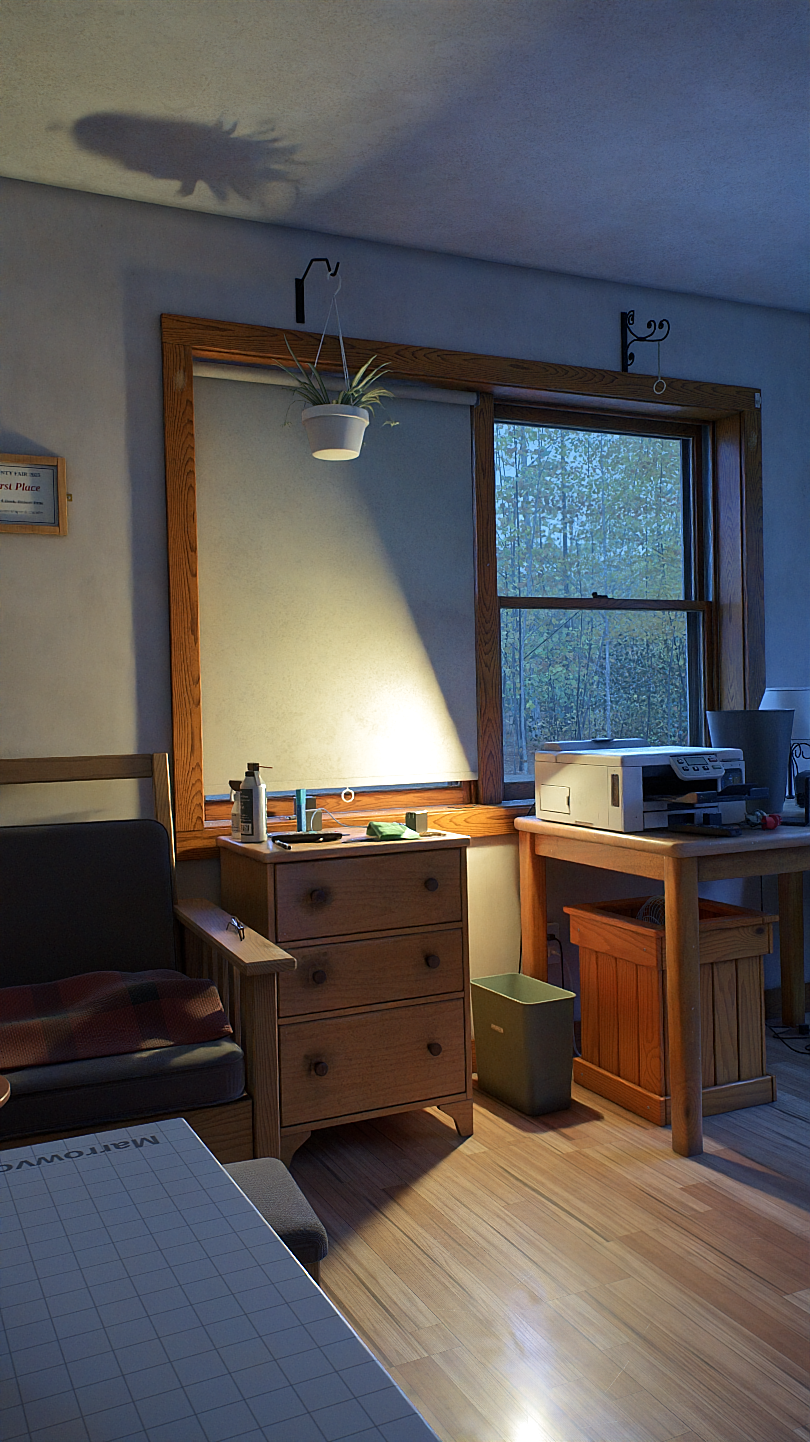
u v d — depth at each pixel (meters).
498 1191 2.533
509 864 3.395
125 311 2.905
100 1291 0.348
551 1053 2.992
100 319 2.878
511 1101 3.046
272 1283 0.350
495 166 2.775
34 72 2.333
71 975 2.581
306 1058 2.668
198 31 2.202
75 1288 0.350
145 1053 2.168
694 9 2.172
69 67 2.317
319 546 3.219
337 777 3.242
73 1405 0.292
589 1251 2.254
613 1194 2.506
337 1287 2.137
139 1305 0.339
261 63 2.314
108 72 2.337
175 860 2.950
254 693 3.136
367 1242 2.310
